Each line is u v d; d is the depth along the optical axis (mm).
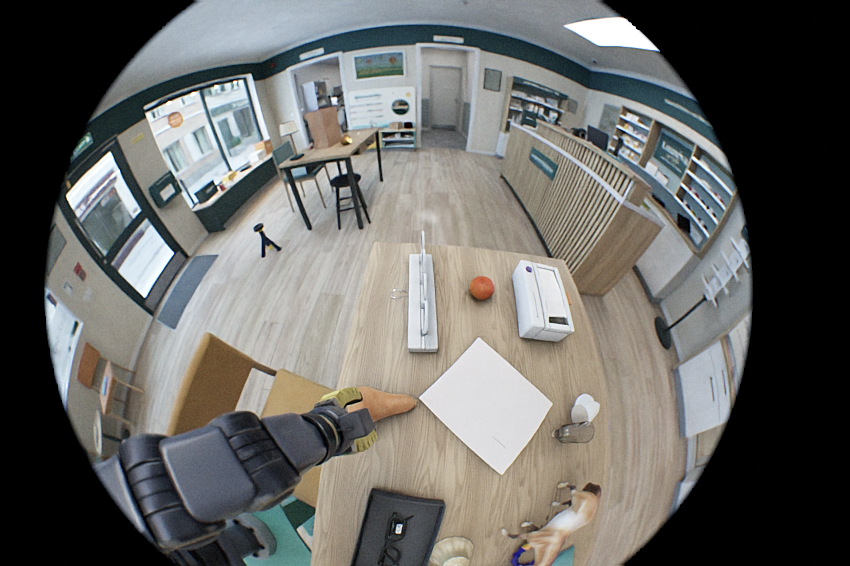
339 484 247
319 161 1295
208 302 1424
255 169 2450
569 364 347
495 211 1993
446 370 374
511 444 266
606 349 1000
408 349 389
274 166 2877
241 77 1600
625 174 530
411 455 282
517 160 1919
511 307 448
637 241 741
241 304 1396
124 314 864
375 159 3103
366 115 2964
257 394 984
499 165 2960
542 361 362
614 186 648
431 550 145
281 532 220
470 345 401
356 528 191
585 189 918
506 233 1762
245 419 76
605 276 1083
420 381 364
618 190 624
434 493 235
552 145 1171
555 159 1191
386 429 312
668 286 896
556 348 375
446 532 181
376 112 2907
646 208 601
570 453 231
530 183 1706
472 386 342
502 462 249
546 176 1387
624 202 599
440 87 3706
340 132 1548
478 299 466
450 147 3549
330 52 1825
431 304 436
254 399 963
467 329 423
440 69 3241
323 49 1748
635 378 796
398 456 282
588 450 220
